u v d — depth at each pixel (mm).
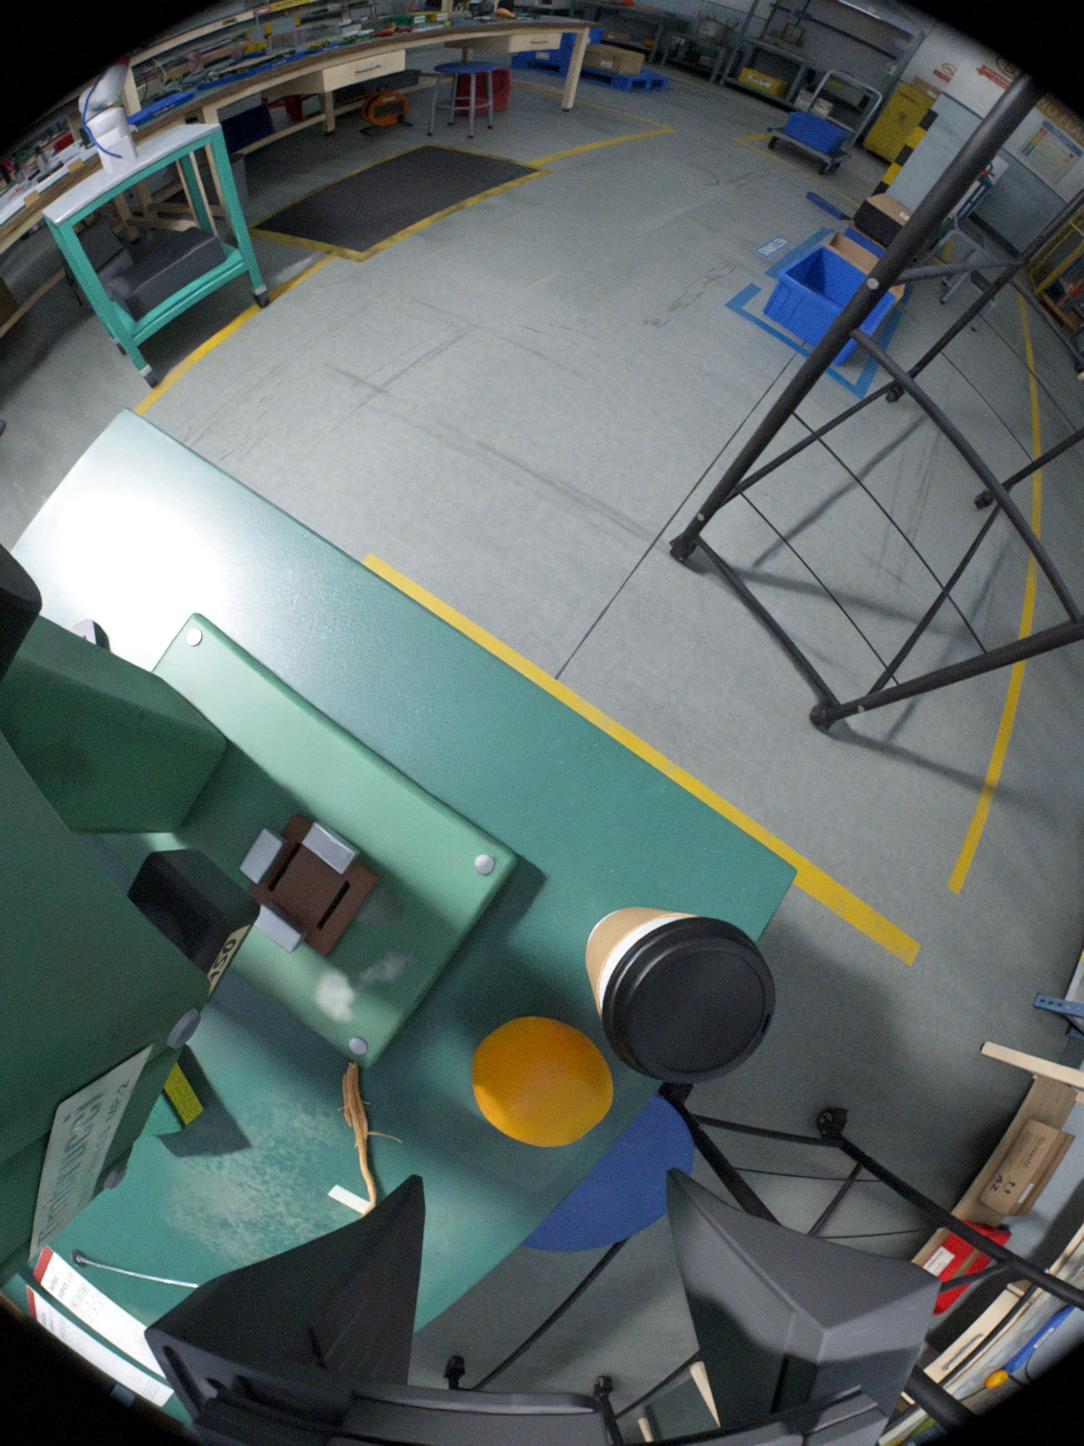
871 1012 1061
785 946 1058
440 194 1325
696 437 1234
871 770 1154
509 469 1141
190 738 198
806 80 1949
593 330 1260
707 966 172
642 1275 867
